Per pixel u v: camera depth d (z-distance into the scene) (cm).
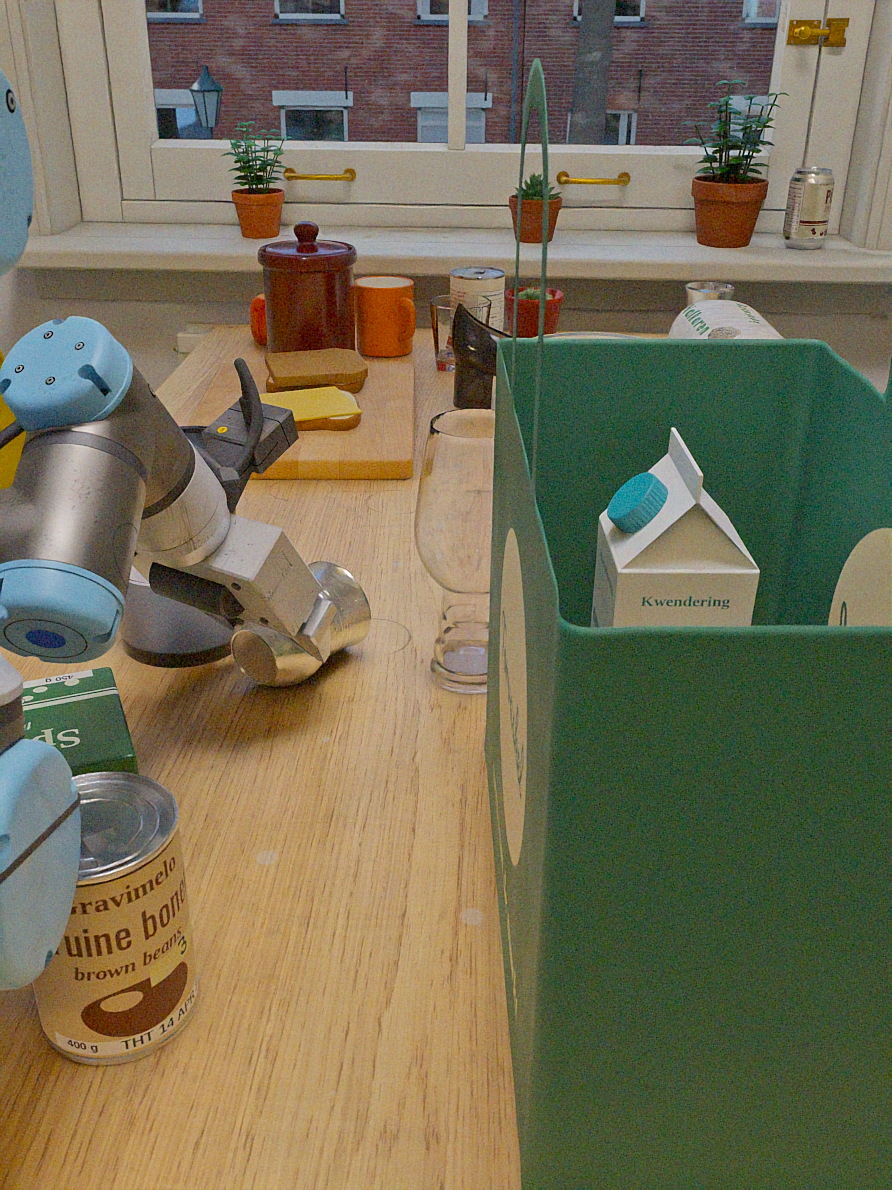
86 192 192.9
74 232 186.3
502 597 59.3
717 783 36.0
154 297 186.8
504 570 57.9
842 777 36.0
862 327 184.5
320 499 112.4
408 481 116.9
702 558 56.0
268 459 70.2
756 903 38.3
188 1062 52.5
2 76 38.1
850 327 184.6
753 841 37.1
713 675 34.2
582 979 39.7
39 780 41.1
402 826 67.7
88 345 55.6
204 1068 52.2
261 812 68.8
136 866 48.2
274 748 74.7
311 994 56.2
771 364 63.2
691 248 177.7
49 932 42.4
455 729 76.8
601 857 37.3
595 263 170.5
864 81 178.3
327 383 134.7
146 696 80.2
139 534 63.6
